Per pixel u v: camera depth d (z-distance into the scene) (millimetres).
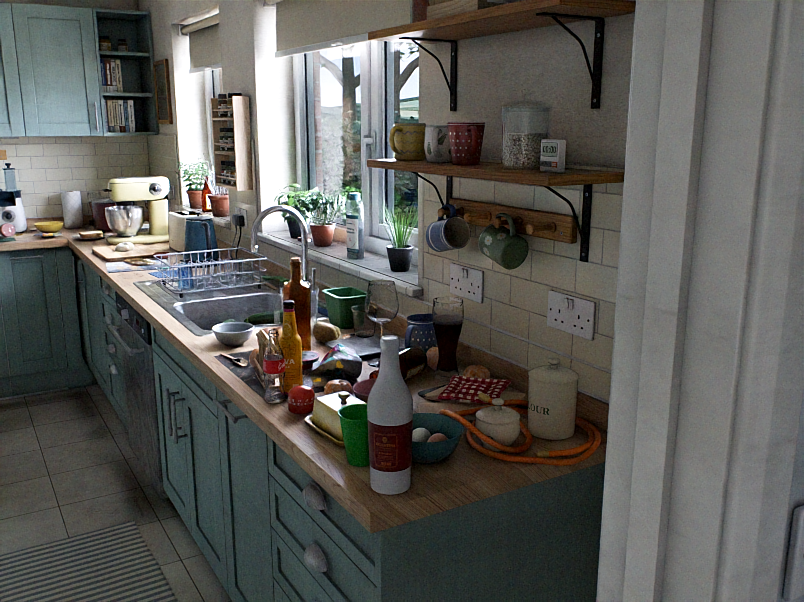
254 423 1913
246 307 2921
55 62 4358
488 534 1457
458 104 1993
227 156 3598
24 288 4273
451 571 1427
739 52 521
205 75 4346
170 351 2649
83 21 4382
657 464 612
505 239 1739
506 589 1512
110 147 4882
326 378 1925
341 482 1411
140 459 3300
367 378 1979
